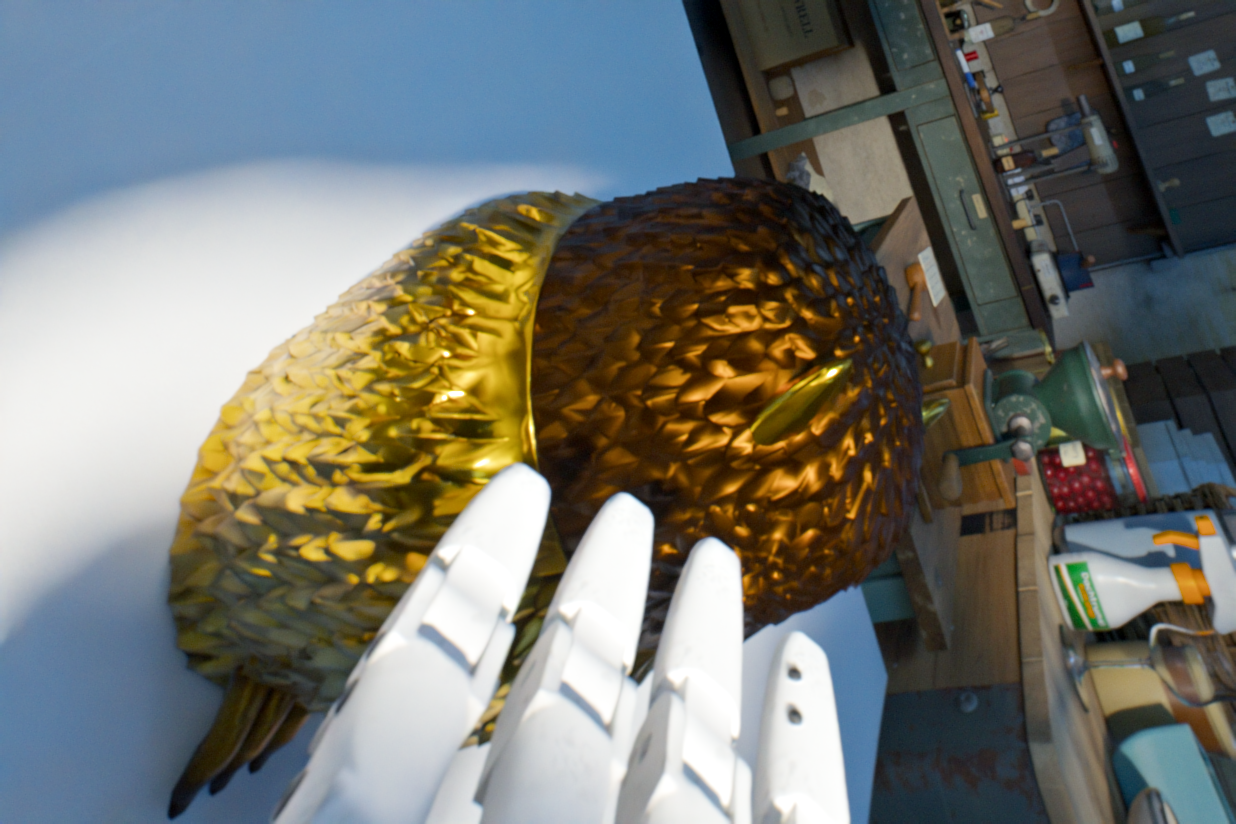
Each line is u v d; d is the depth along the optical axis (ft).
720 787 0.405
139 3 1.047
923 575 2.864
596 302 0.798
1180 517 3.677
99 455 0.886
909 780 2.613
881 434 0.797
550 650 0.391
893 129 10.686
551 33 1.917
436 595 0.374
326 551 0.763
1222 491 4.358
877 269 0.927
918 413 0.898
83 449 0.878
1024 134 10.128
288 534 0.806
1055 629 3.166
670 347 0.749
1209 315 9.697
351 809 0.292
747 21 9.668
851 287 0.850
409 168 1.367
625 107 2.139
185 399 0.956
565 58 1.939
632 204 0.934
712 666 0.449
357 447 0.769
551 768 0.346
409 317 0.817
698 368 0.739
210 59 1.105
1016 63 10.156
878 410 0.803
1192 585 3.290
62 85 0.947
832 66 10.911
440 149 1.449
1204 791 3.090
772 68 9.758
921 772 2.608
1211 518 3.628
